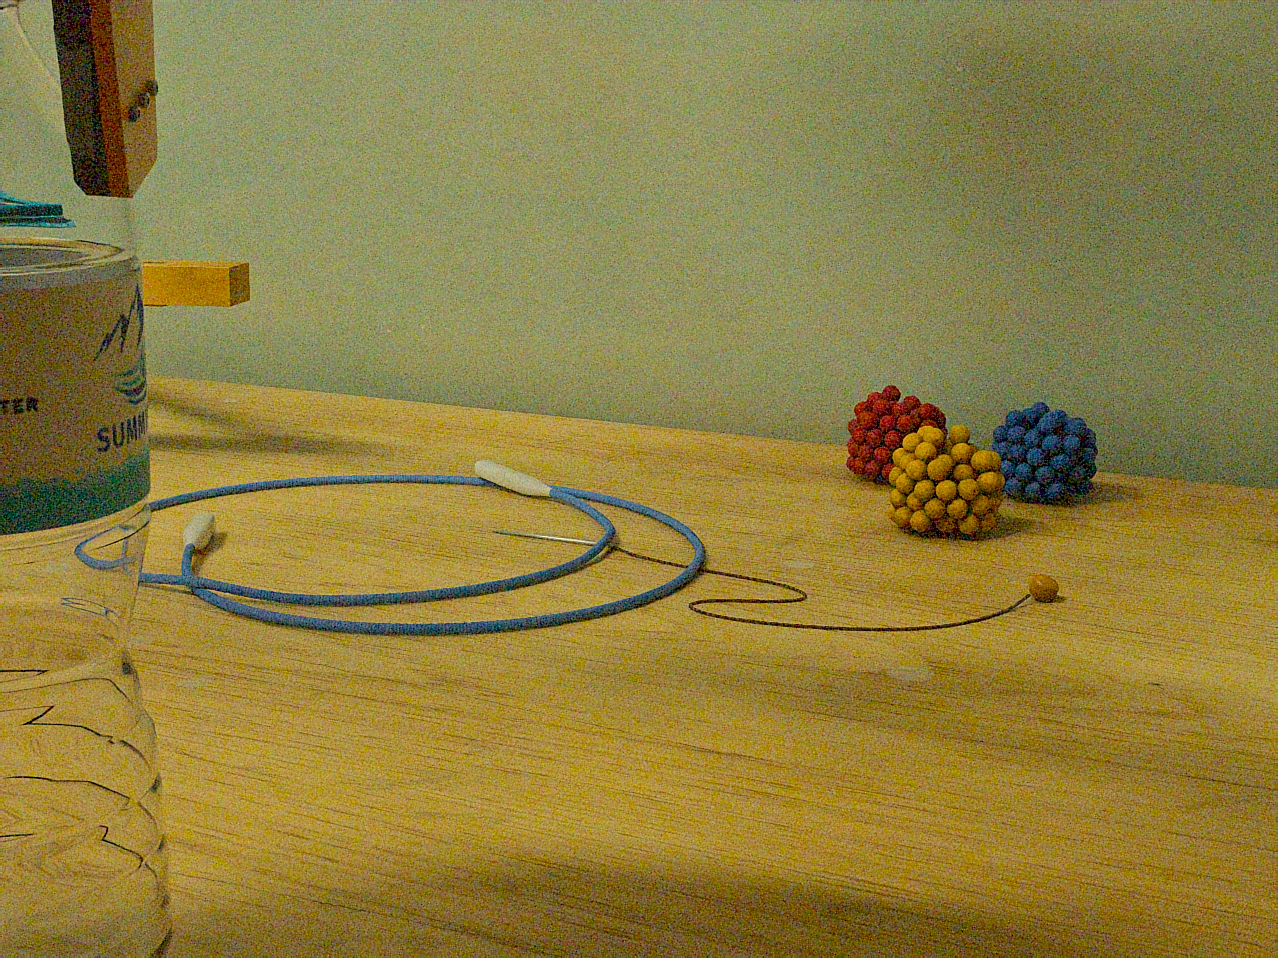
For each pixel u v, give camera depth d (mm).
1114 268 835
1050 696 524
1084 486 778
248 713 500
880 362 896
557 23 942
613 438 920
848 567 668
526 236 974
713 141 915
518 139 965
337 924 373
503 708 507
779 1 885
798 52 886
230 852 407
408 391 1026
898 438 803
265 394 1040
